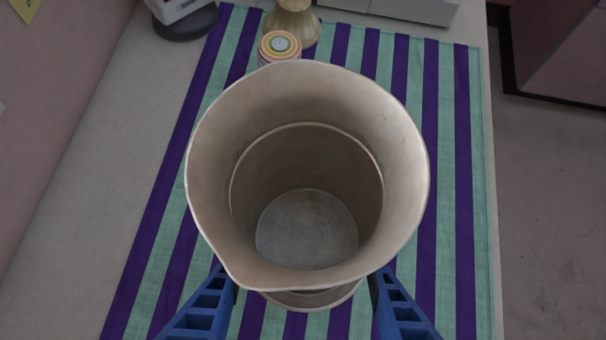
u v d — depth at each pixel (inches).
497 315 16.32
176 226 16.99
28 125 15.58
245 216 8.09
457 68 21.89
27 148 15.76
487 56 22.51
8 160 14.85
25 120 15.36
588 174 54.60
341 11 23.27
